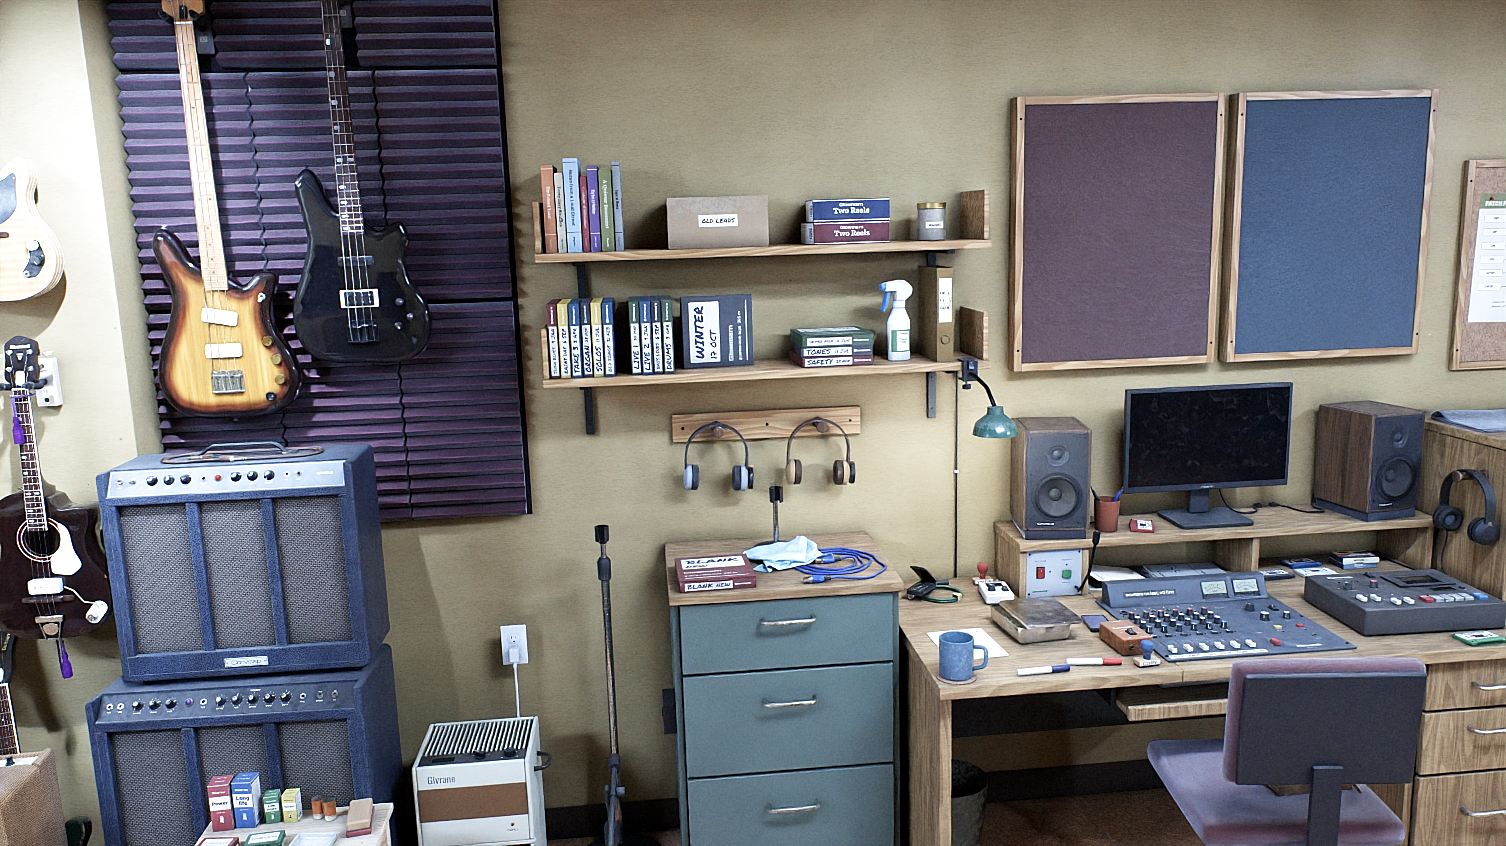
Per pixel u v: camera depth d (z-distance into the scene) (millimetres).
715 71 2965
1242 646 2691
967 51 3027
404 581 3115
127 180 2820
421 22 2815
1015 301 3107
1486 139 3231
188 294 2779
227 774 2664
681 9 2928
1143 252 3126
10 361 2618
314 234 2787
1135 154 3075
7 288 2586
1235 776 2339
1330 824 2333
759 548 3031
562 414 3081
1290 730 2300
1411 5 3137
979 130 3068
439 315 2960
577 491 3123
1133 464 3160
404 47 2846
